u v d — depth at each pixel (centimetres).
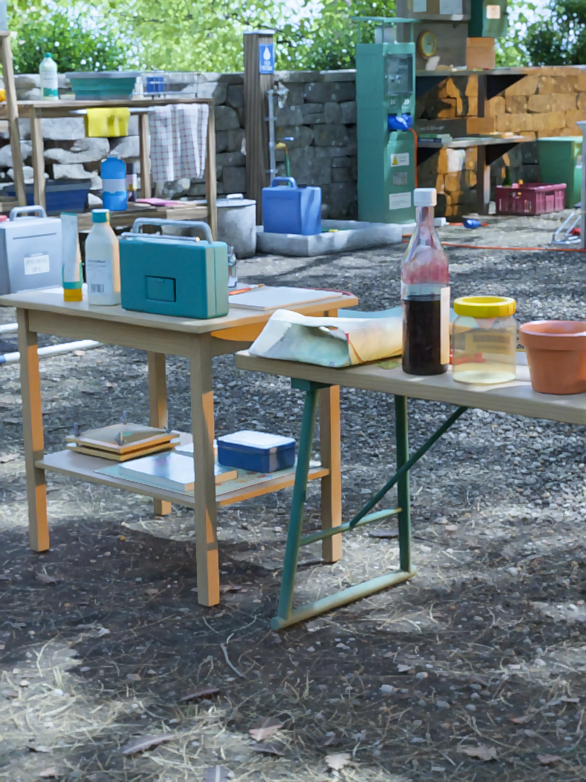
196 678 231.3
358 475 346.1
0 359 487.1
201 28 1270.1
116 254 268.2
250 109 814.0
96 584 275.0
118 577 278.5
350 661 235.3
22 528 310.4
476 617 253.5
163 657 239.7
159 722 216.0
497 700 221.5
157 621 255.5
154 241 256.9
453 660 236.5
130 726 214.3
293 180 779.9
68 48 864.5
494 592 265.9
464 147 973.4
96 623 255.3
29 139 724.9
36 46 831.7
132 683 229.0
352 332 231.5
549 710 217.8
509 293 627.9
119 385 452.4
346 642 244.4
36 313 282.0
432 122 914.0
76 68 844.5
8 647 245.2
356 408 417.9
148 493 267.4
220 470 272.8
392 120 854.2
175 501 262.6
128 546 296.8
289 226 774.6
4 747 208.8
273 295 274.3
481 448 370.2
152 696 224.9
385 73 847.1
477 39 935.9
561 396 210.9
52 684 228.0
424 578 275.0
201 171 709.1
